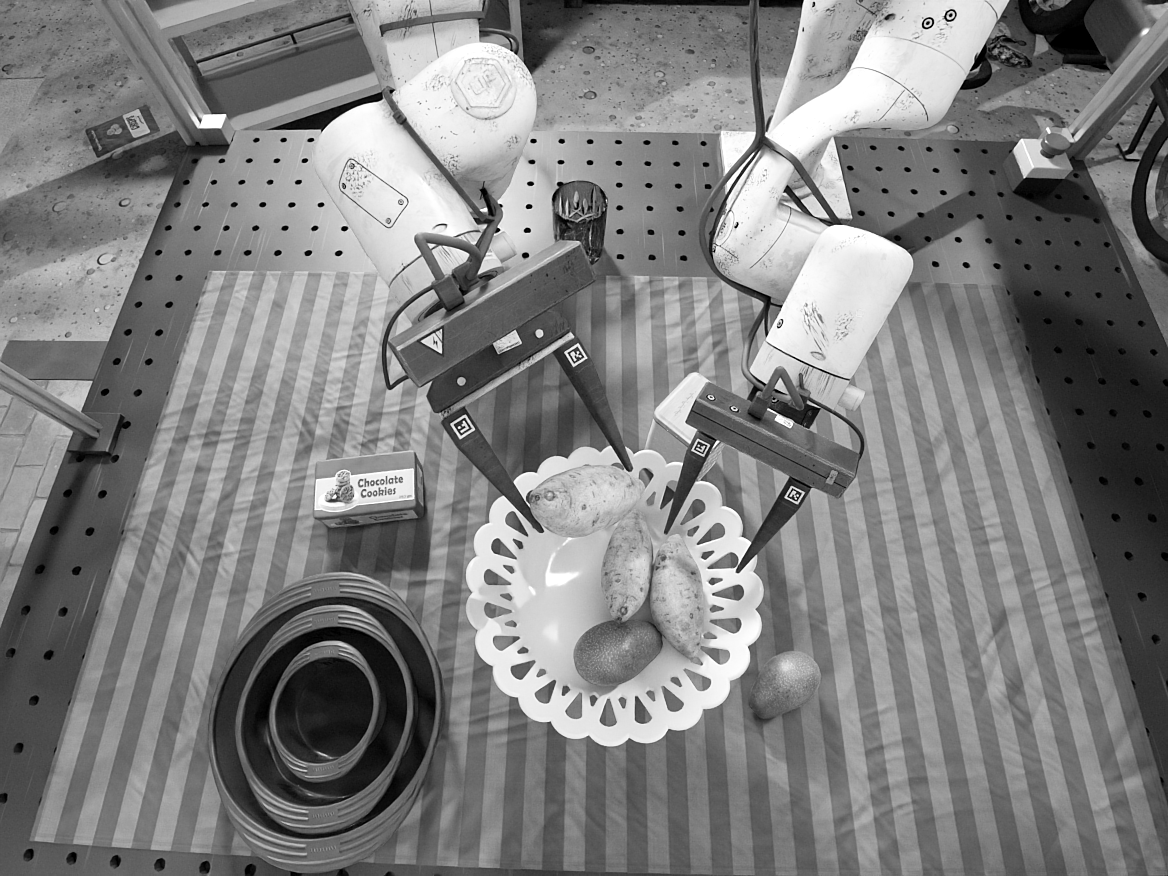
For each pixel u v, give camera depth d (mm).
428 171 389
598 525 428
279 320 920
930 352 888
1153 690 696
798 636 726
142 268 966
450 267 388
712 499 604
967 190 1020
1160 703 690
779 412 492
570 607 611
